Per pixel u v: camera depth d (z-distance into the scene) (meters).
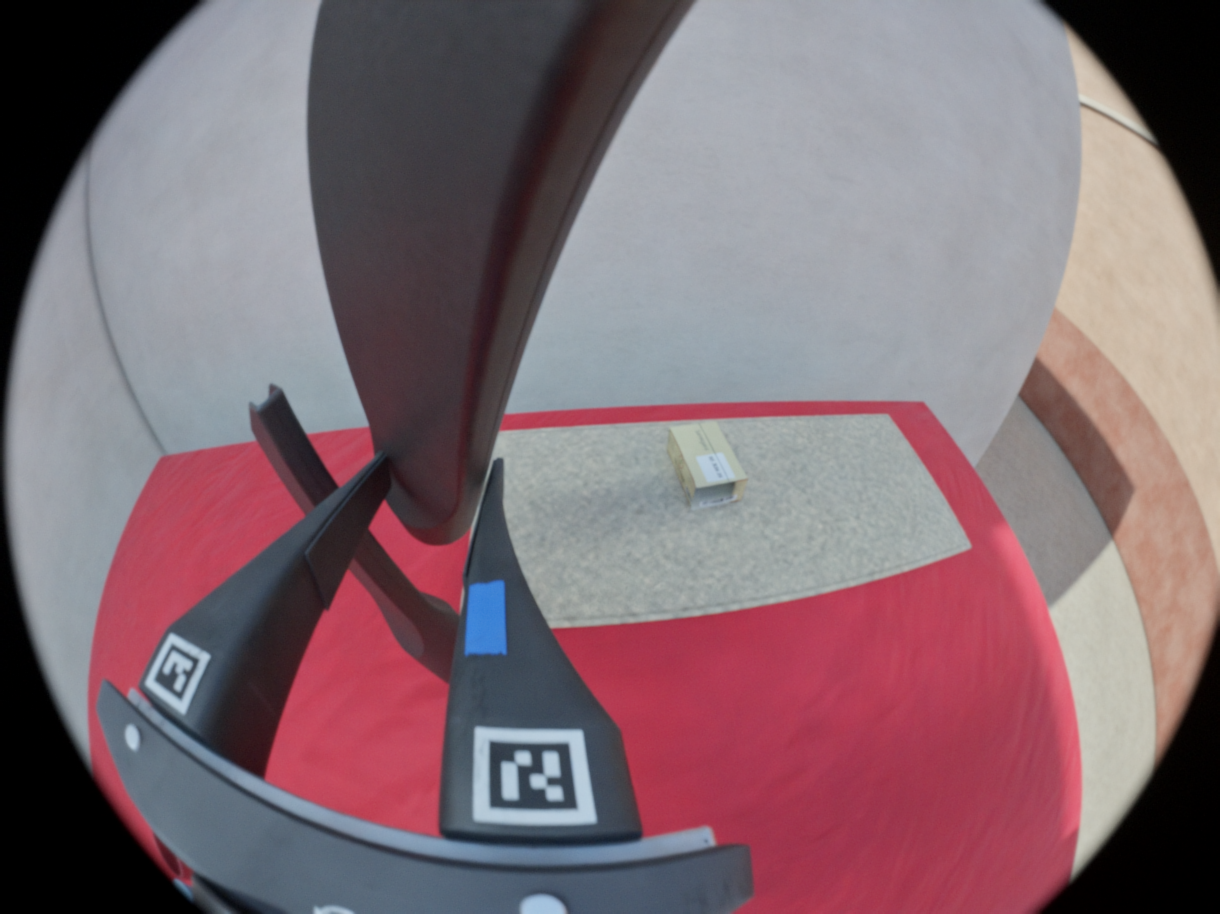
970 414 1.073
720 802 0.244
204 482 0.475
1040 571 1.050
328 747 0.241
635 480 0.504
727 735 0.291
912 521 0.449
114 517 0.438
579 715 0.061
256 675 0.051
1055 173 0.359
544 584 0.401
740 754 0.276
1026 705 0.222
